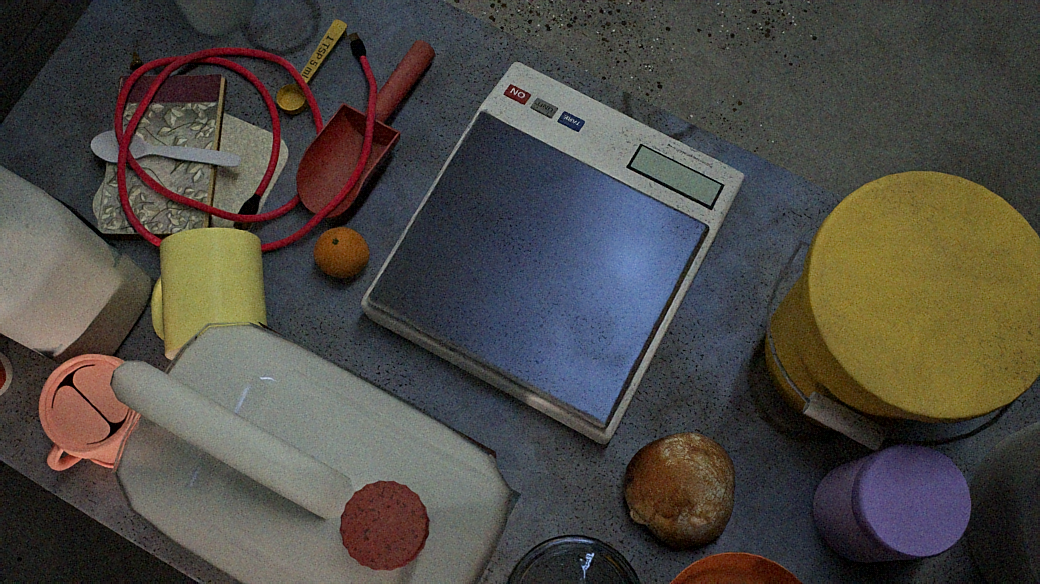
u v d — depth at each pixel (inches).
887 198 30.66
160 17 41.43
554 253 35.88
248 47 41.11
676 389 37.44
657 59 79.28
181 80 39.55
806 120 78.03
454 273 35.59
